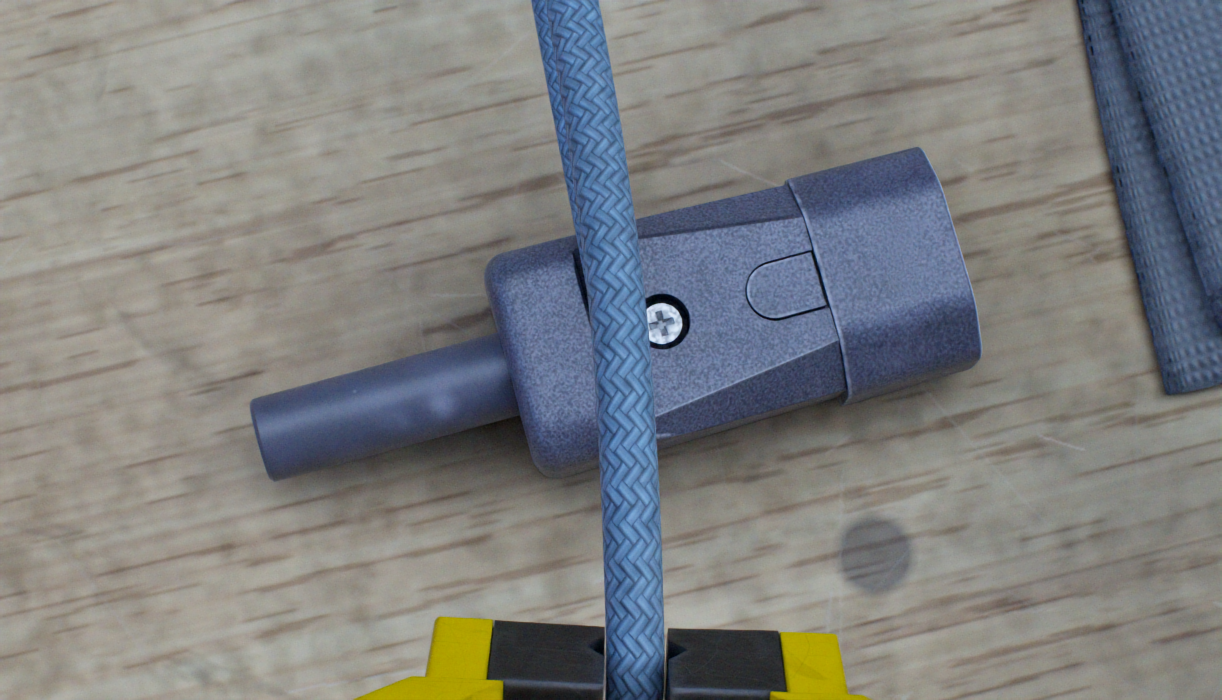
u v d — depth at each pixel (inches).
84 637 15.11
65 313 15.34
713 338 14.58
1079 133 15.58
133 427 15.27
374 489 15.25
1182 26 15.46
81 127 15.48
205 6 15.58
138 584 15.16
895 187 14.72
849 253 14.63
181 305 15.36
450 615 15.17
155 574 15.17
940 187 14.71
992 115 15.59
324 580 15.18
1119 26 15.50
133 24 15.56
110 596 15.14
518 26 15.60
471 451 15.29
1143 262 15.43
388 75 15.55
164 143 15.48
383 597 15.17
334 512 15.23
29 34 15.55
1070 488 15.32
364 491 15.25
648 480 9.88
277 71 15.54
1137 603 15.24
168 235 15.41
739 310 14.60
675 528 15.25
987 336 15.42
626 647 9.83
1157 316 15.39
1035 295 15.46
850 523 15.27
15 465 15.23
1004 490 15.31
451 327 15.37
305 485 15.24
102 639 15.11
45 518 15.19
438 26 15.59
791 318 14.60
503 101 15.54
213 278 15.38
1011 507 15.30
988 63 15.62
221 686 15.09
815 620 15.20
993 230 15.50
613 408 9.93
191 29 15.57
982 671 15.18
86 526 15.19
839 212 14.67
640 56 15.59
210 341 15.34
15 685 15.07
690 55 15.60
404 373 14.69
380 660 15.13
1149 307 15.40
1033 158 15.56
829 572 15.24
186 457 15.25
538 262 14.57
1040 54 15.64
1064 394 15.39
